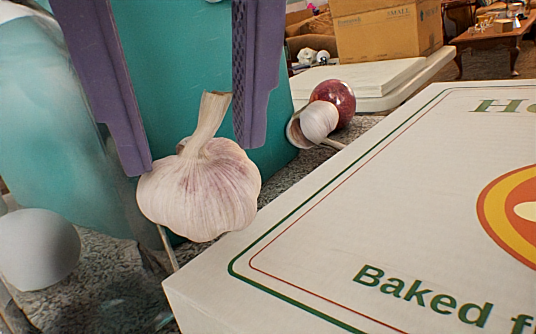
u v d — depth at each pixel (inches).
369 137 12.52
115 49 4.55
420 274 6.40
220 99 6.18
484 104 12.84
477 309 5.52
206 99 6.14
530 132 10.23
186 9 11.42
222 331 6.68
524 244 6.47
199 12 11.83
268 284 7.04
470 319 5.39
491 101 12.95
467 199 8.07
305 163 16.14
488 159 9.42
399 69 51.41
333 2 62.98
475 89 14.48
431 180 9.12
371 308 5.98
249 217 6.86
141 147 5.92
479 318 5.35
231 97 6.36
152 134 10.94
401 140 11.70
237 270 7.64
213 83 12.54
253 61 5.39
